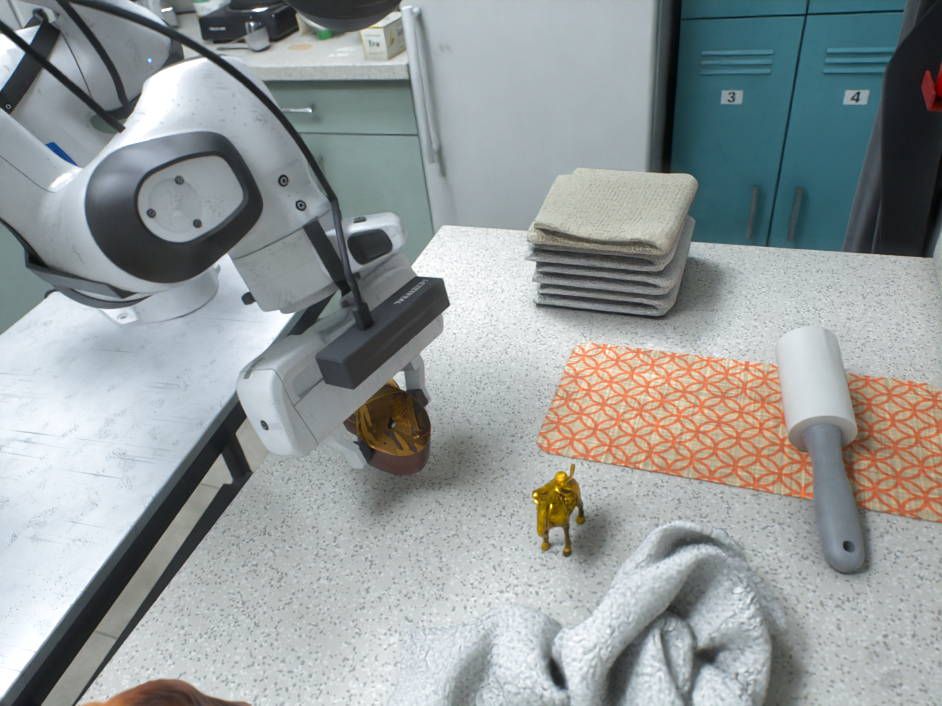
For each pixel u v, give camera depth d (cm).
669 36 161.8
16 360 102.2
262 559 60.5
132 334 103.7
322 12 52.9
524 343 79.1
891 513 56.1
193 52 201.9
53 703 153.3
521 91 159.3
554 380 73.6
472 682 48.2
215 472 202.2
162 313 104.9
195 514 190.7
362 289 60.8
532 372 75.1
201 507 192.4
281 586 58.1
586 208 78.5
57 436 87.7
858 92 153.5
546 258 79.1
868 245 141.2
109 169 43.9
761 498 58.9
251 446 208.7
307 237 52.7
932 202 128.4
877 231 132.4
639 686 41.4
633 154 159.1
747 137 167.3
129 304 56.5
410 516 62.1
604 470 63.4
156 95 47.9
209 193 46.6
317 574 58.6
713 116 167.1
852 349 71.6
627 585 43.2
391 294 61.4
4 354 103.8
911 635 48.6
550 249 78.2
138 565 76.2
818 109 158.3
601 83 152.1
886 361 69.6
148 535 77.3
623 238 73.0
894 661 47.4
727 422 65.8
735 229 182.0
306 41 195.6
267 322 101.7
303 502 64.9
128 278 46.5
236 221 47.9
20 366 100.8
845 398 59.2
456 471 65.5
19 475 83.0
